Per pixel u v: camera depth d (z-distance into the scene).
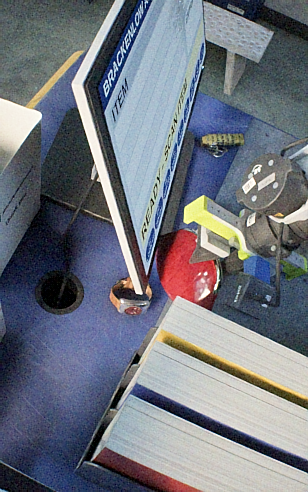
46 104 0.917
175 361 0.427
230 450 0.397
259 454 0.399
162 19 0.576
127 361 0.710
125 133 0.495
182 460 0.387
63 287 0.749
